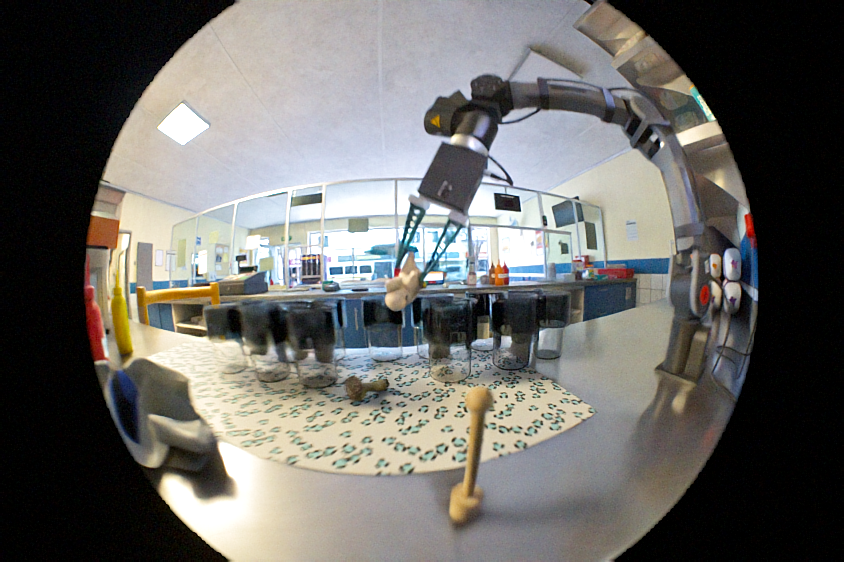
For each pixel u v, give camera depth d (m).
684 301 0.122
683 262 0.135
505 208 2.129
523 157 2.563
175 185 1.444
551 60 0.733
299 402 0.211
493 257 6.244
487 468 0.119
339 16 0.436
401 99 1.523
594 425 0.129
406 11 0.489
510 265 5.584
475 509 0.072
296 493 0.079
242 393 0.195
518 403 0.207
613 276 1.759
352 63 0.965
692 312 0.105
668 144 0.089
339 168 2.848
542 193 2.223
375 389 0.249
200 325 1.294
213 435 0.097
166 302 1.132
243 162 1.917
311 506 0.072
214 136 1.132
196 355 0.259
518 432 0.156
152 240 1.440
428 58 0.994
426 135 2.196
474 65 1.040
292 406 0.199
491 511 0.075
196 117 0.664
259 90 0.891
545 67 0.839
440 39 0.779
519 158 2.611
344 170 2.941
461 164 0.256
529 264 4.665
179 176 1.333
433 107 0.264
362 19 0.517
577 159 2.262
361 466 0.125
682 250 0.130
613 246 2.243
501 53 0.845
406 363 0.357
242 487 0.060
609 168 1.982
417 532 0.063
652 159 0.147
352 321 1.422
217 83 0.498
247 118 1.172
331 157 2.482
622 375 0.193
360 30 0.625
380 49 0.858
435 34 0.727
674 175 0.108
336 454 0.135
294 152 2.131
